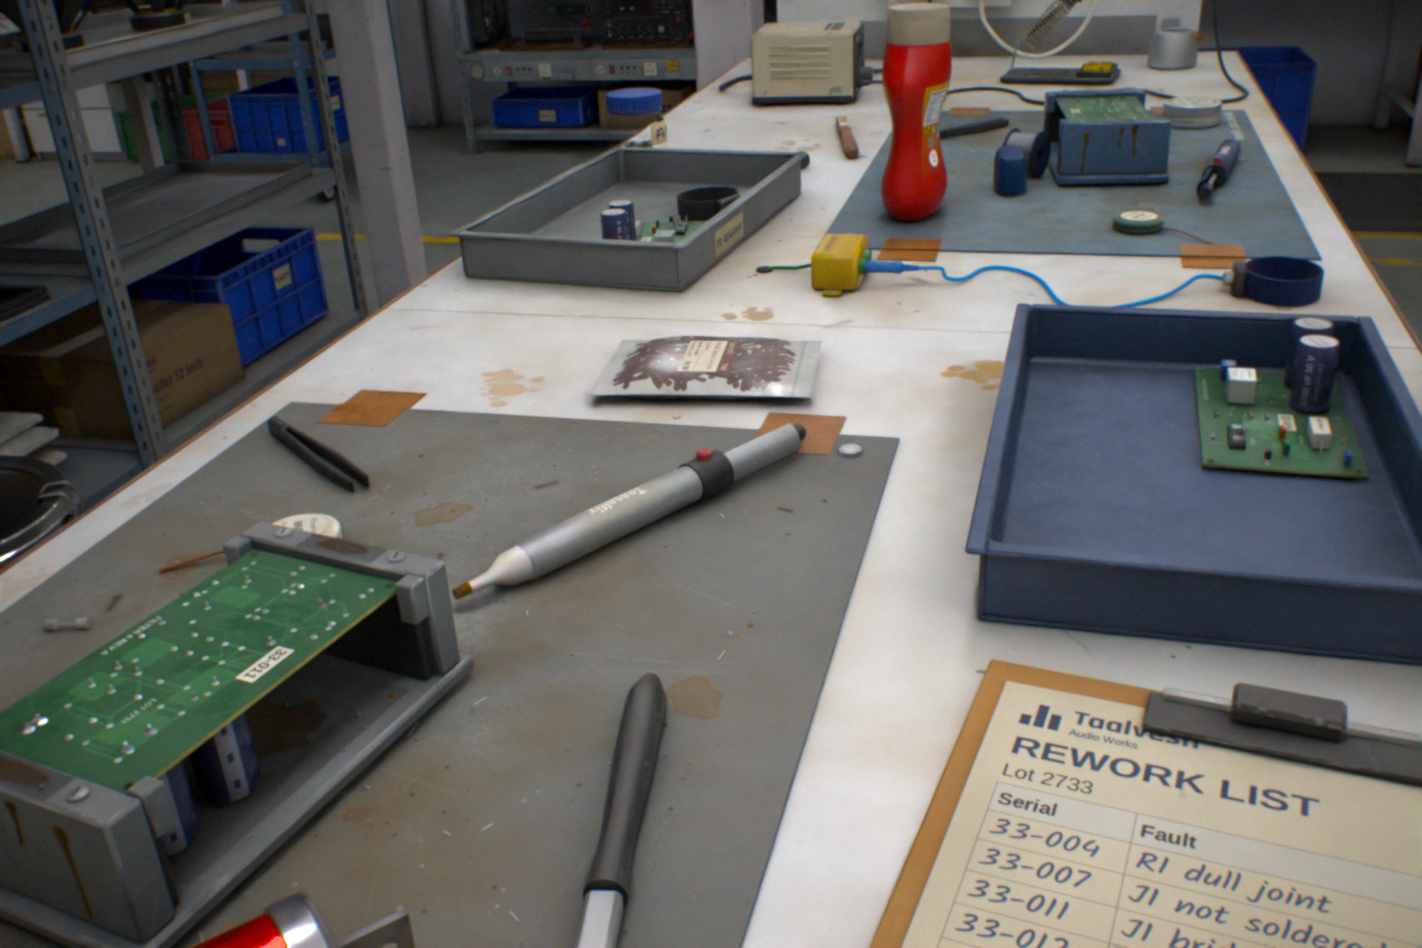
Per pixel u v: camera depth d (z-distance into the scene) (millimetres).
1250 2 4953
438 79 5926
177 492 739
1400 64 4915
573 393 847
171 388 2610
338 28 2960
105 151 5644
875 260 1076
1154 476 689
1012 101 1663
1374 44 4908
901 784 483
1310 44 4963
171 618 506
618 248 1028
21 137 5702
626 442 768
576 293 1038
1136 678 535
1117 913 415
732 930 420
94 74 2279
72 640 601
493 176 5020
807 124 1599
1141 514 652
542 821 472
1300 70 4525
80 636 604
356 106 3033
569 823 470
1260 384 777
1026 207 1193
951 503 682
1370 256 3570
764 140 1527
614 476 728
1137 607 555
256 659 477
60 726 446
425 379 884
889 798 476
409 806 483
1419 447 624
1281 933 404
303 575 532
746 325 949
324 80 2975
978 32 1983
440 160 5336
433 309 1020
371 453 773
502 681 553
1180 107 1449
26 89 2133
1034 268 1034
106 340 2584
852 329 929
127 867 401
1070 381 812
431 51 5876
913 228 1149
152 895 412
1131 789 468
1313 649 541
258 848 452
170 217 2706
